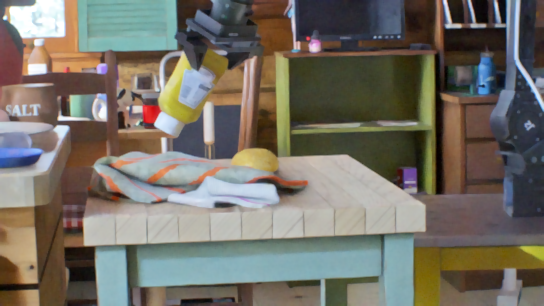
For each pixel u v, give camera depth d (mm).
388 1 5035
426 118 5088
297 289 4987
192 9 5155
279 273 1604
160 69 5141
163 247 1583
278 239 1599
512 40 2051
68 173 3651
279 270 1604
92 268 5212
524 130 2025
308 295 4877
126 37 5000
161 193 1679
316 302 4756
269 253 1600
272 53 5230
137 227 1556
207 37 1890
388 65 5256
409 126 5004
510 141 2045
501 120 2045
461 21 5089
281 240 1600
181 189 1688
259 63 4057
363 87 5253
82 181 3663
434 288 1900
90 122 3640
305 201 1644
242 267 1598
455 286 4915
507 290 4628
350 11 5022
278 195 1703
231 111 5154
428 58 5015
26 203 1517
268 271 1602
